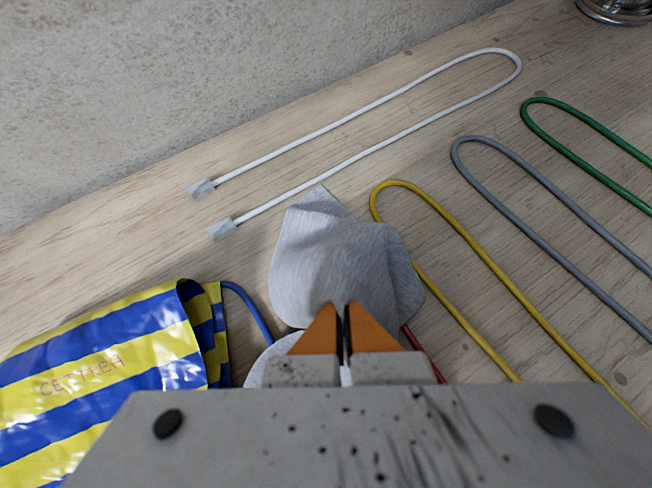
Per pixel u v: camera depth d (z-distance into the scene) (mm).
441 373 180
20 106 184
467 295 201
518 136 265
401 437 52
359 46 300
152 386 161
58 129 207
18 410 144
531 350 184
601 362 180
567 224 223
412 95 294
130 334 156
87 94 199
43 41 166
